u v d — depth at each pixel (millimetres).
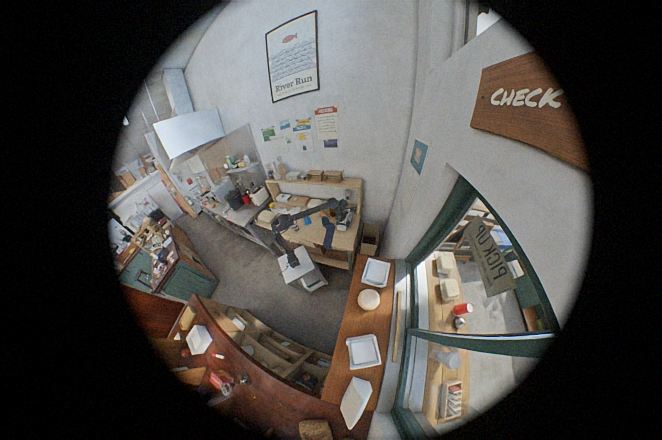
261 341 570
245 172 1418
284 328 923
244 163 1116
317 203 1290
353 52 408
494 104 77
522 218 68
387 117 716
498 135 99
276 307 1118
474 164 180
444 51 175
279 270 1553
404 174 881
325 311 1165
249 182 1557
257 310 1020
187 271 635
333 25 252
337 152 1008
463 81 134
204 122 620
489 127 107
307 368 425
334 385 210
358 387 178
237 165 1146
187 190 1924
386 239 1348
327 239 1015
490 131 108
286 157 1136
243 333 457
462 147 216
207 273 1007
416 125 578
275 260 1678
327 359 653
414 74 440
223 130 927
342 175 1165
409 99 579
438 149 352
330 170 1154
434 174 393
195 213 2376
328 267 1654
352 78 555
